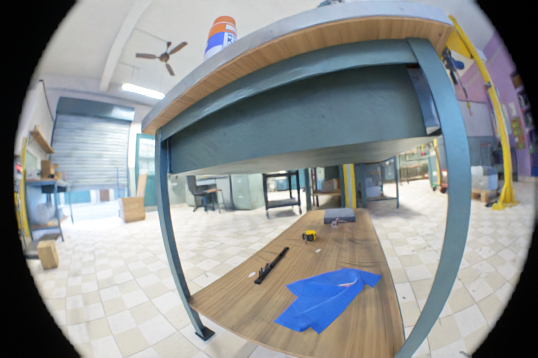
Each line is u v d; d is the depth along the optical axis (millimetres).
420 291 402
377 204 2388
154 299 512
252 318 333
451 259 98
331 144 214
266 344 238
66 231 821
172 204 3972
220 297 425
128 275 640
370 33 131
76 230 1029
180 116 323
